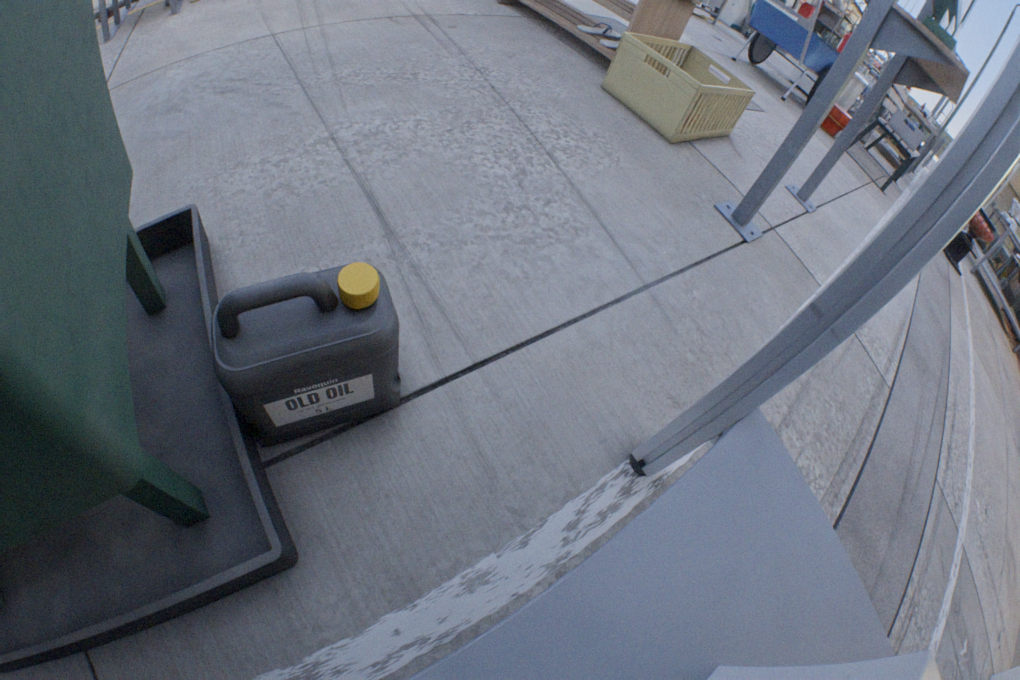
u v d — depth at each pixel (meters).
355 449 0.554
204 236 0.604
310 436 0.544
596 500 0.605
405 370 0.635
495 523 0.553
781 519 0.390
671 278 0.910
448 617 0.471
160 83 0.883
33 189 0.135
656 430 0.695
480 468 0.588
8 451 0.116
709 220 1.096
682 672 0.287
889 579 0.640
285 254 0.683
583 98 1.299
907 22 0.475
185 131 0.789
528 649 0.278
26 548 0.268
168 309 0.553
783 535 0.380
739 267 1.020
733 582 0.341
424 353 0.659
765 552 0.365
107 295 0.266
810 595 0.347
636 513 0.609
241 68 0.987
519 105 1.153
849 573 0.371
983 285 3.257
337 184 0.802
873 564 0.653
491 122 1.060
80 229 0.218
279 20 1.232
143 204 0.649
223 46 1.059
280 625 0.405
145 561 0.366
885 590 0.622
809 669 0.197
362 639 0.427
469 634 0.466
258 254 0.668
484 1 1.751
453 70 1.193
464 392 0.643
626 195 1.034
